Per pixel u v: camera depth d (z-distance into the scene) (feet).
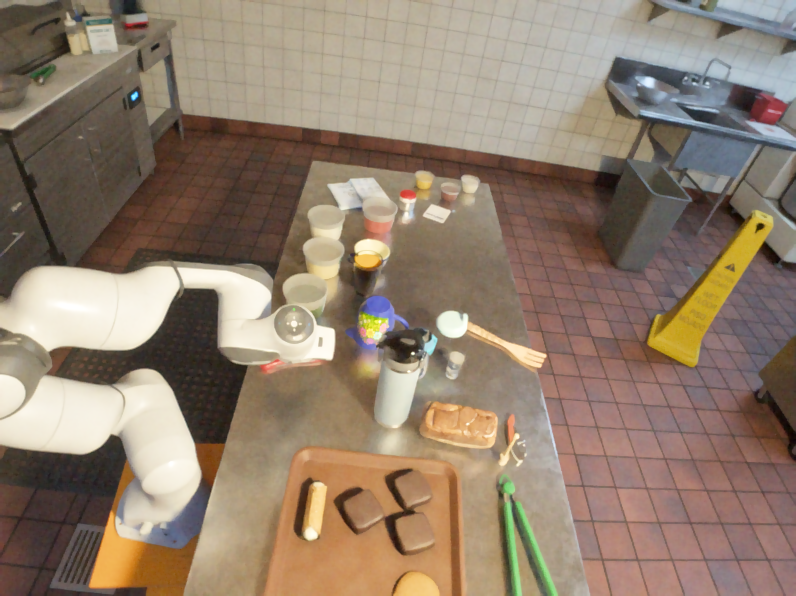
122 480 3.522
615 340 9.112
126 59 8.468
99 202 8.315
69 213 7.447
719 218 13.959
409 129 13.069
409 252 5.167
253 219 10.226
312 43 11.503
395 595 2.665
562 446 7.157
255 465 3.157
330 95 12.407
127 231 9.323
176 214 9.969
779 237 12.182
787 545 6.397
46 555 4.977
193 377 7.043
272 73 11.987
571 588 2.857
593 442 7.287
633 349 9.003
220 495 2.967
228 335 2.680
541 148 13.422
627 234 10.496
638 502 6.620
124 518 3.166
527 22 11.165
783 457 7.575
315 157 12.705
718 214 14.159
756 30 11.109
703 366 8.948
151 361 7.127
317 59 11.770
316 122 12.911
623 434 7.480
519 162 13.704
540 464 3.492
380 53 11.688
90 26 7.859
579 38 11.390
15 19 7.420
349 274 4.753
